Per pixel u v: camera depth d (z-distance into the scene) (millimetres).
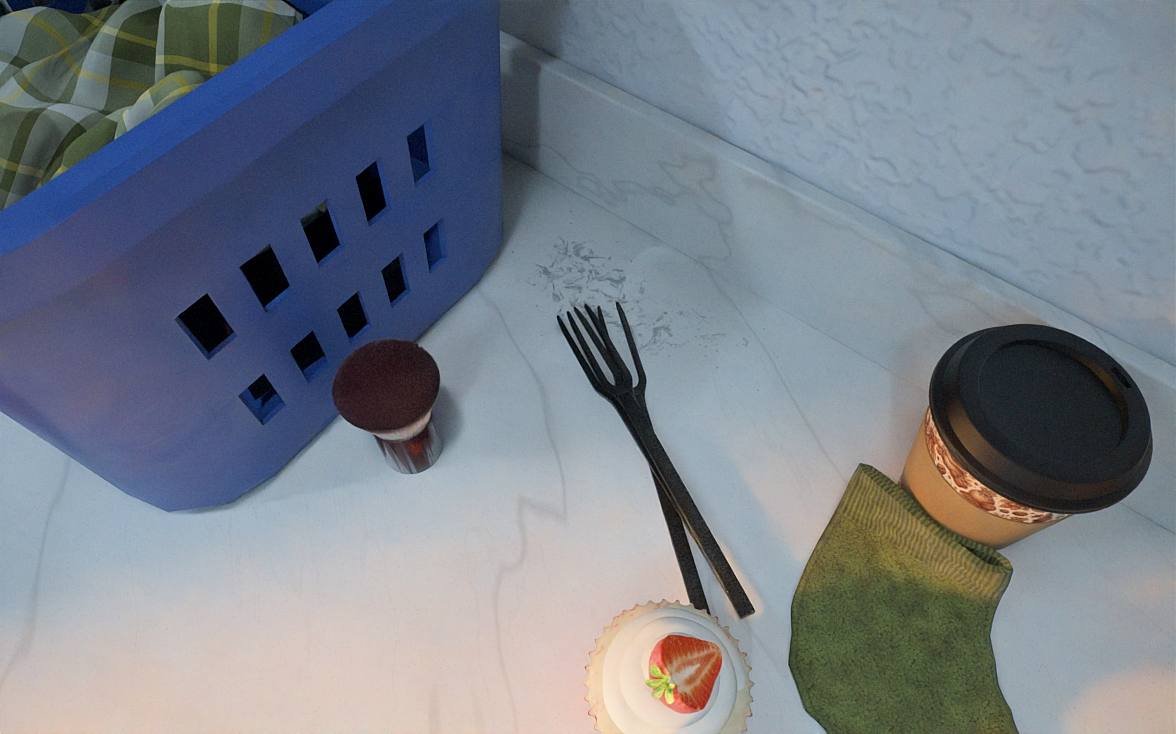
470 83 364
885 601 367
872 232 387
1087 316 356
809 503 403
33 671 361
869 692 343
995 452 290
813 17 345
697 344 459
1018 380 309
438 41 330
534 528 398
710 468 415
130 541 395
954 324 392
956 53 315
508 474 414
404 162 355
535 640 367
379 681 357
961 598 363
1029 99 308
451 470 416
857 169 384
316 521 401
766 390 442
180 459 347
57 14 355
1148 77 276
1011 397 304
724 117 417
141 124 239
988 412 300
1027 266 359
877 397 438
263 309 330
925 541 355
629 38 423
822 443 423
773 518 399
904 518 359
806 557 388
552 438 426
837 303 437
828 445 422
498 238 480
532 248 502
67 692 355
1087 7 274
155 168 237
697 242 480
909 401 436
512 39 477
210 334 403
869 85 349
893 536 374
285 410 384
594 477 413
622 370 439
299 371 376
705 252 482
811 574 376
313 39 263
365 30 276
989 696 343
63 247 225
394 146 343
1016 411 301
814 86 368
